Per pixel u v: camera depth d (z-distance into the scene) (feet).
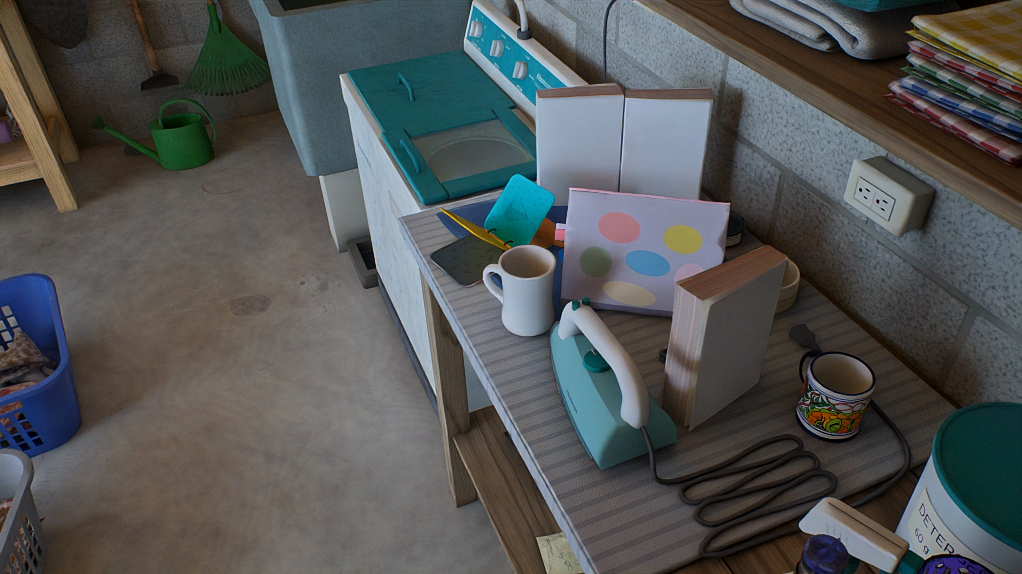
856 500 3.229
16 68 9.401
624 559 3.037
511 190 4.716
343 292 8.968
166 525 6.582
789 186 4.400
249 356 8.178
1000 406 2.856
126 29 11.187
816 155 4.127
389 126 6.406
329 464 7.032
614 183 4.915
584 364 3.514
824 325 4.052
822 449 3.424
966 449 2.710
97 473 7.037
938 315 3.648
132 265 9.515
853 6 2.627
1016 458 2.673
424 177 5.671
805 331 3.934
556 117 4.628
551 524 5.408
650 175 4.808
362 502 6.699
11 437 6.921
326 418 7.465
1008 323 3.306
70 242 9.949
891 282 3.869
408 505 6.660
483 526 6.474
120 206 10.589
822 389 3.308
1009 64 2.099
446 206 5.061
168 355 8.231
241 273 9.316
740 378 3.586
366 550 6.333
